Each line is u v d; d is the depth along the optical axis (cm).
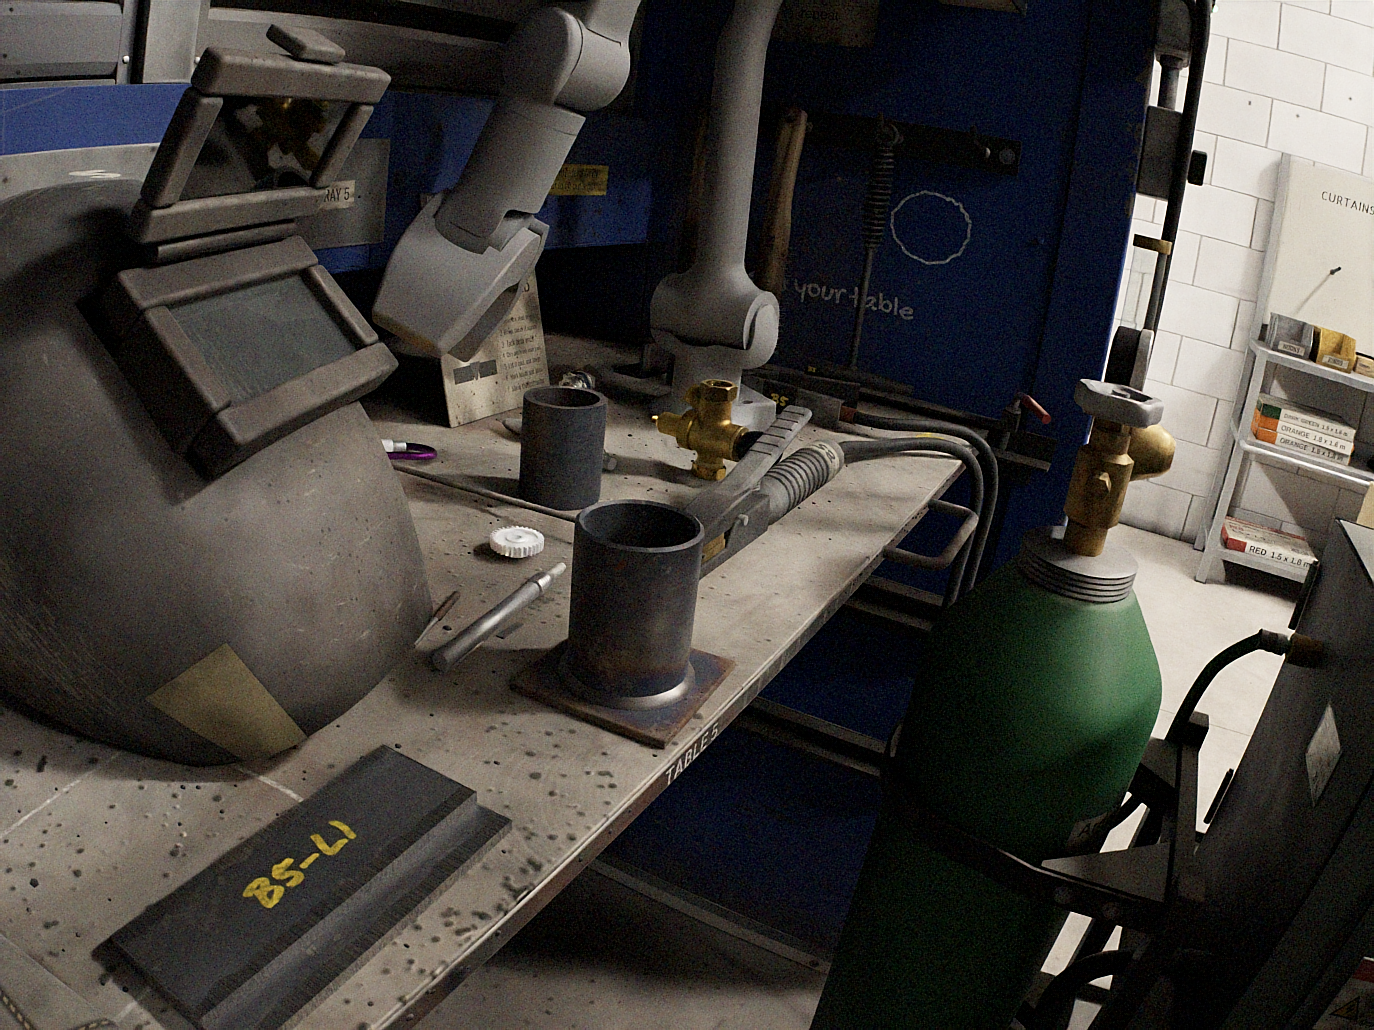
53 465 27.7
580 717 41.6
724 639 50.3
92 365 28.5
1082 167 87.6
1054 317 93.8
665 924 139.7
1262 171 286.0
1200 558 324.8
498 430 79.6
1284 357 267.6
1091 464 54.1
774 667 49.8
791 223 105.4
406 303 60.3
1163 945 48.1
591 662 42.0
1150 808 63.5
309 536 34.1
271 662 32.2
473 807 33.9
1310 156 274.7
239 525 31.4
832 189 101.8
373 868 29.0
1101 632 53.5
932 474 82.2
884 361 104.9
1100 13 81.3
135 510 29.0
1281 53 267.6
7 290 27.2
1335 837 40.7
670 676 42.7
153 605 29.4
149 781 31.8
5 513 27.4
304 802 31.4
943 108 93.1
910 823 59.6
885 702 117.0
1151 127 83.0
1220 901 59.1
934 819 57.7
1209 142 292.9
